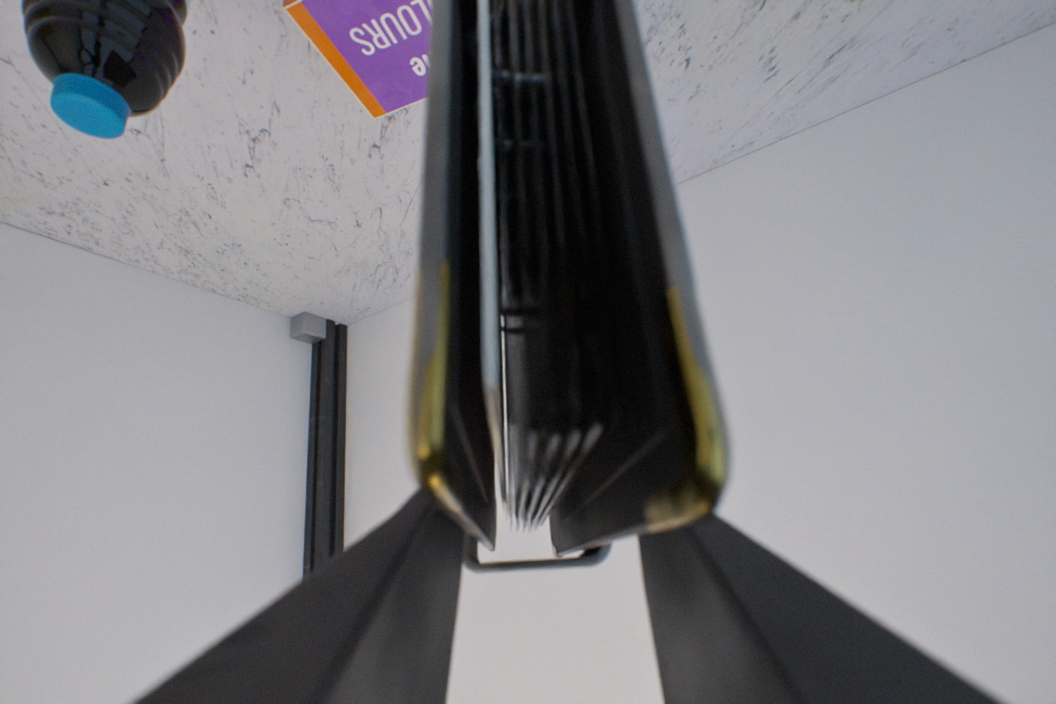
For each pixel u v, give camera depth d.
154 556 0.528
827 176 0.457
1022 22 0.388
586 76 0.092
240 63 0.353
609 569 0.486
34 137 0.395
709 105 0.436
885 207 0.426
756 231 0.481
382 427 0.704
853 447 0.401
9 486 0.446
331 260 0.611
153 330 0.581
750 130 0.471
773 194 0.480
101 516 0.498
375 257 0.615
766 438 0.437
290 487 0.685
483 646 0.542
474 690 0.537
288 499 0.678
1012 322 0.366
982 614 0.341
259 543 0.629
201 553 0.568
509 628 0.530
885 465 0.388
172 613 0.530
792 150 0.479
